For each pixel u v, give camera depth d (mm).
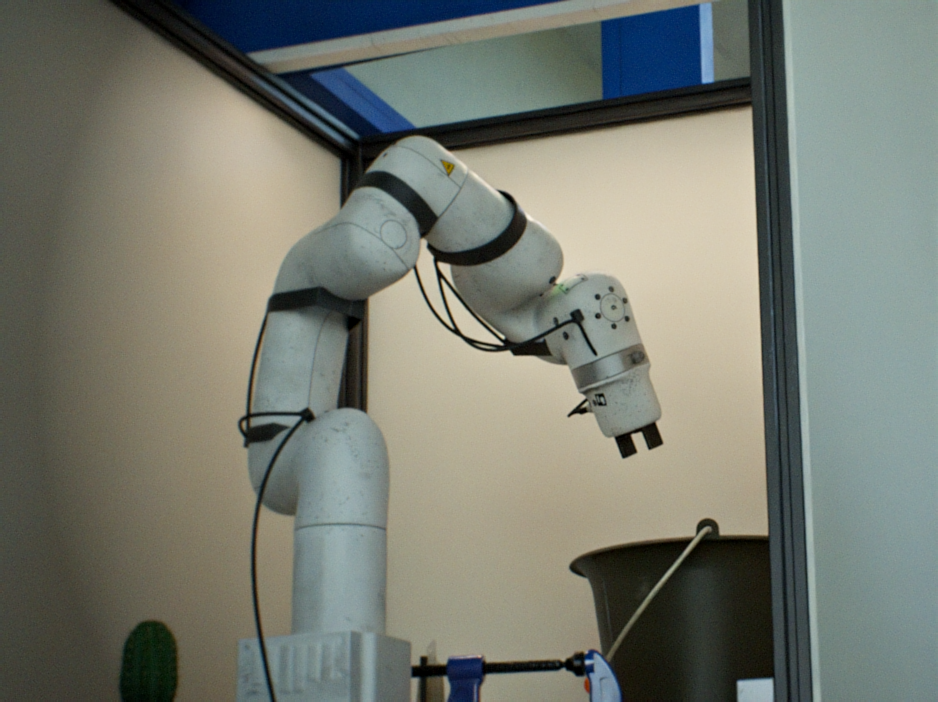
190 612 2284
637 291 2609
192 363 2343
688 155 2632
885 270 1904
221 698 2326
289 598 2496
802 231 1612
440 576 2597
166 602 2241
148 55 2328
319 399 1898
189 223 2371
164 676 2023
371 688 1675
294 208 2616
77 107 2183
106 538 2147
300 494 1762
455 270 1971
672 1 2378
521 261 1919
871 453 1763
